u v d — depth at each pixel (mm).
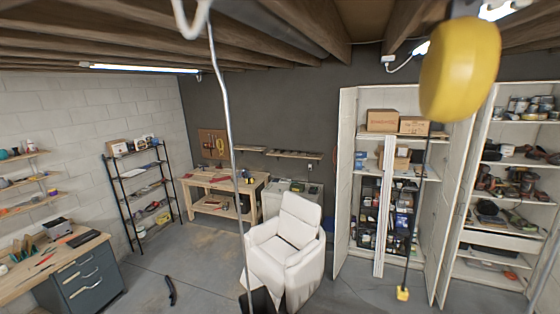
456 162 1976
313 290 2477
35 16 700
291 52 1838
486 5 628
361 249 3010
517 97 2250
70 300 2102
